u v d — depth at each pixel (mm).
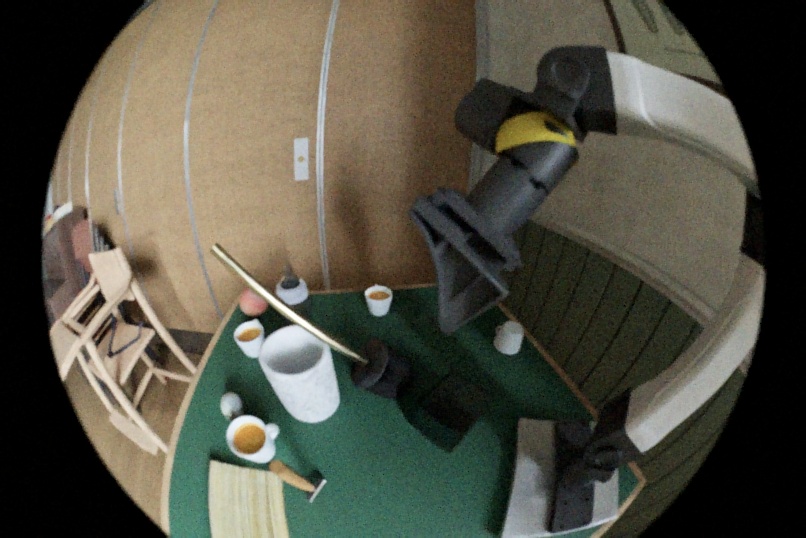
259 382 303
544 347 661
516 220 170
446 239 169
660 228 266
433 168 857
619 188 374
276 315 479
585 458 114
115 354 234
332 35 532
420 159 831
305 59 558
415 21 561
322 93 646
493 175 169
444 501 161
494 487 171
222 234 748
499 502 147
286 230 821
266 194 743
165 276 713
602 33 207
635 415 87
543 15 363
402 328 485
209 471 120
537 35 448
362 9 495
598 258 462
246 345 326
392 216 904
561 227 576
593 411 243
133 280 359
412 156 819
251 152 659
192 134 534
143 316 726
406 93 707
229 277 828
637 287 335
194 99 468
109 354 207
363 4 482
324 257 926
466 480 188
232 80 501
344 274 960
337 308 534
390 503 159
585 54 75
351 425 267
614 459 81
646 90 52
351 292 605
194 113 498
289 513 117
